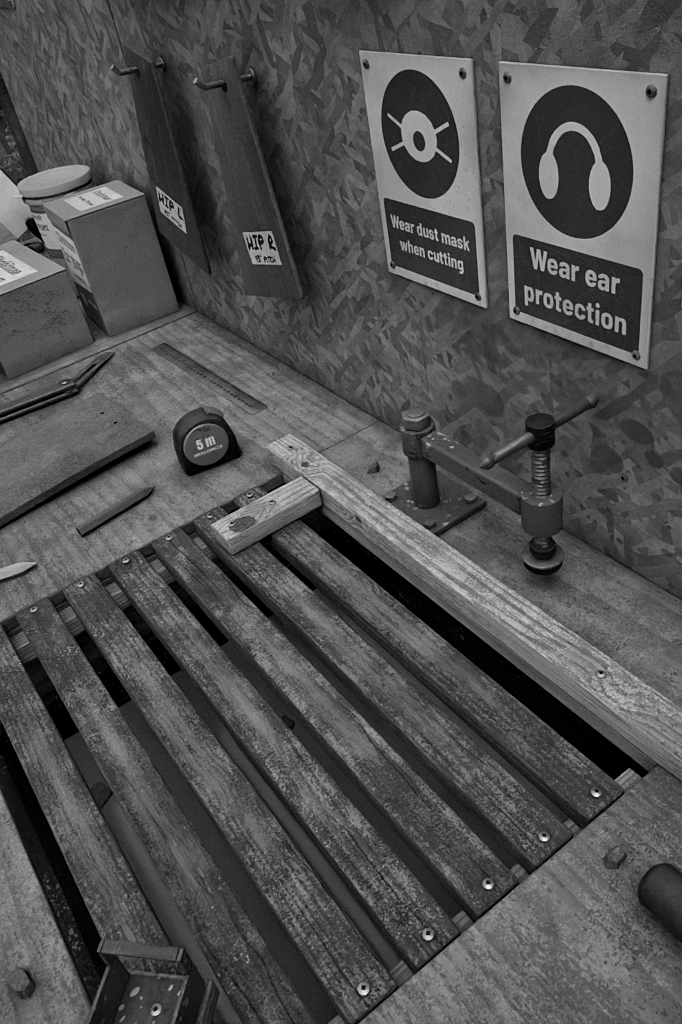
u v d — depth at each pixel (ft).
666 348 2.046
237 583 3.393
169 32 3.401
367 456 3.263
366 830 2.013
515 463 2.808
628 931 1.738
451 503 2.907
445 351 2.839
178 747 2.298
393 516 2.813
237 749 2.965
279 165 3.173
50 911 1.982
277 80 2.911
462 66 2.150
